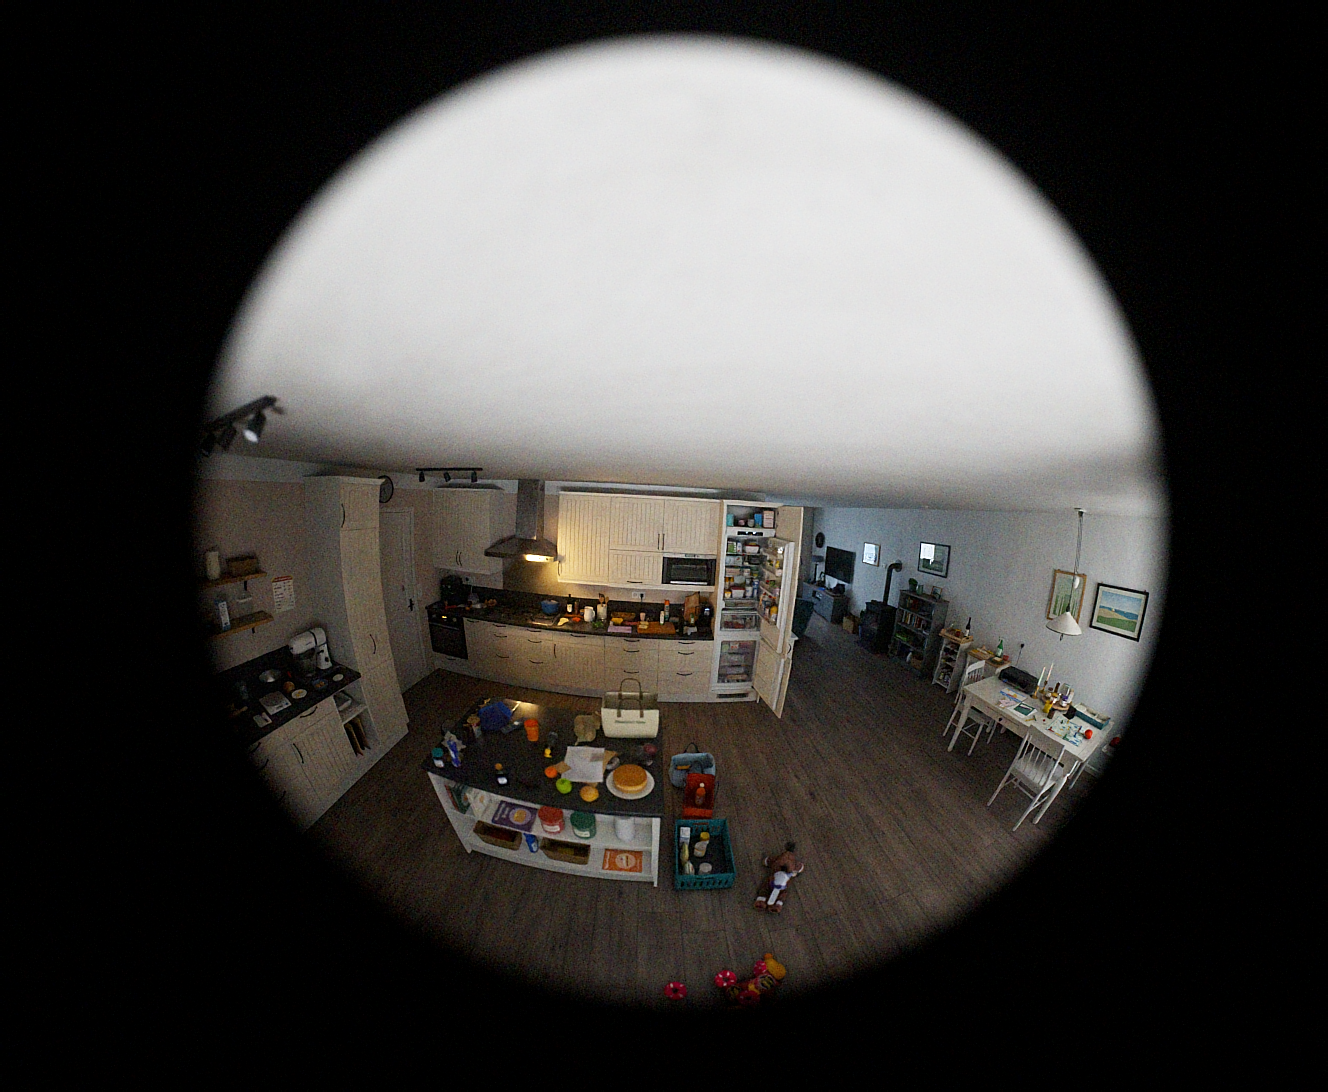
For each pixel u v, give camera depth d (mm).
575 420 951
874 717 2995
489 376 559
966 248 144
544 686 3488
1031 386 305
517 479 3738
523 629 3371
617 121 99
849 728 2869
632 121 100
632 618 3854
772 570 3230
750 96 76
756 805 1934
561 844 1298
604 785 1275
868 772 2120
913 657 3995
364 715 1569
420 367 459
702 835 1557
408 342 358
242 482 845
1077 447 429
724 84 69
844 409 670
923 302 244
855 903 868
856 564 6502
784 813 1813
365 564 1800
